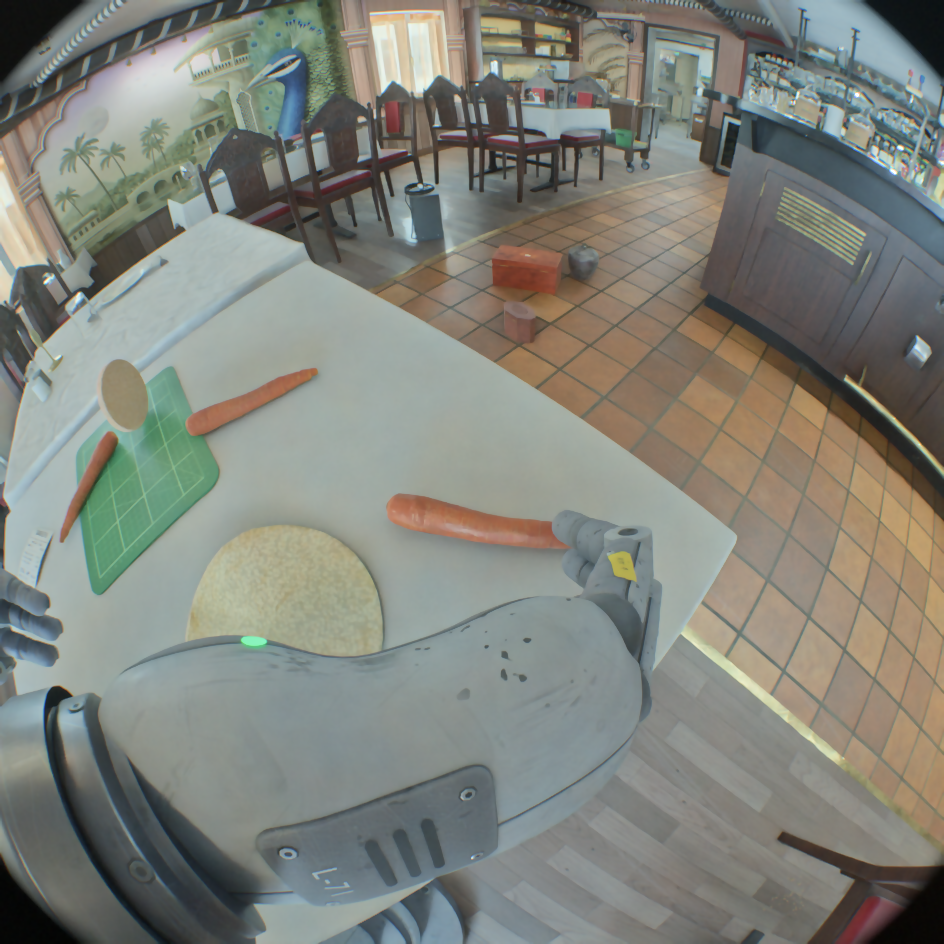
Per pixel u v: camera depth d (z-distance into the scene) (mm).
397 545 312
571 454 349
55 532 333
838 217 849
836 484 1113
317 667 56
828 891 339
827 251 987
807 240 1032
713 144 3555
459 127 2269
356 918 148
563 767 62
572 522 163
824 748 648
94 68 709
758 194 1070
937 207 394
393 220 2414
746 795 641
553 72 3432
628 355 1498
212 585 289
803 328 1292
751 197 1104
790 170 883
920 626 746
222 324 524
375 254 2111
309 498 341
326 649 261
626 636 78
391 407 392
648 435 1279
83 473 381
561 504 323
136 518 336
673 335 1568
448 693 58
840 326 1134
